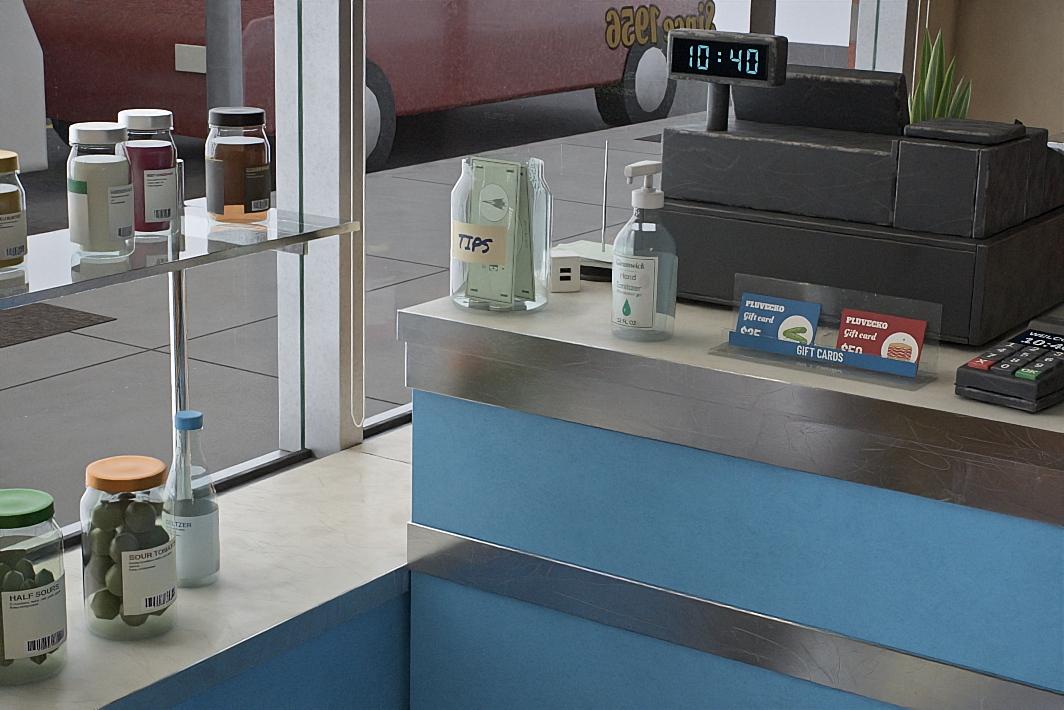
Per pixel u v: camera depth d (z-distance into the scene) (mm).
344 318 2435
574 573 1938
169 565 1851
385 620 2094
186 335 2030
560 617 1971
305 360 2476
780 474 1784
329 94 2361
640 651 1920
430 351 1981
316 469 2392
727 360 1804
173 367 2034
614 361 1833
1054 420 1628
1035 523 1648
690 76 2016
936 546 1707
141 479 1810
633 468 1879
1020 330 1958
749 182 1987
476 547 2006
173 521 1965
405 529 2181
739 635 1838
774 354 1832
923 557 1716
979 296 1840
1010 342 1730
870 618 1760
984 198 1843
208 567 1985
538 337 1879
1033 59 4030
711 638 1858
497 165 1962
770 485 1793
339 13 2327
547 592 1964
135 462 1858
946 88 3451
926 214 1880
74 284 1611
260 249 1808
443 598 2058
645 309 1854
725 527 1832
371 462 2426
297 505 2254
